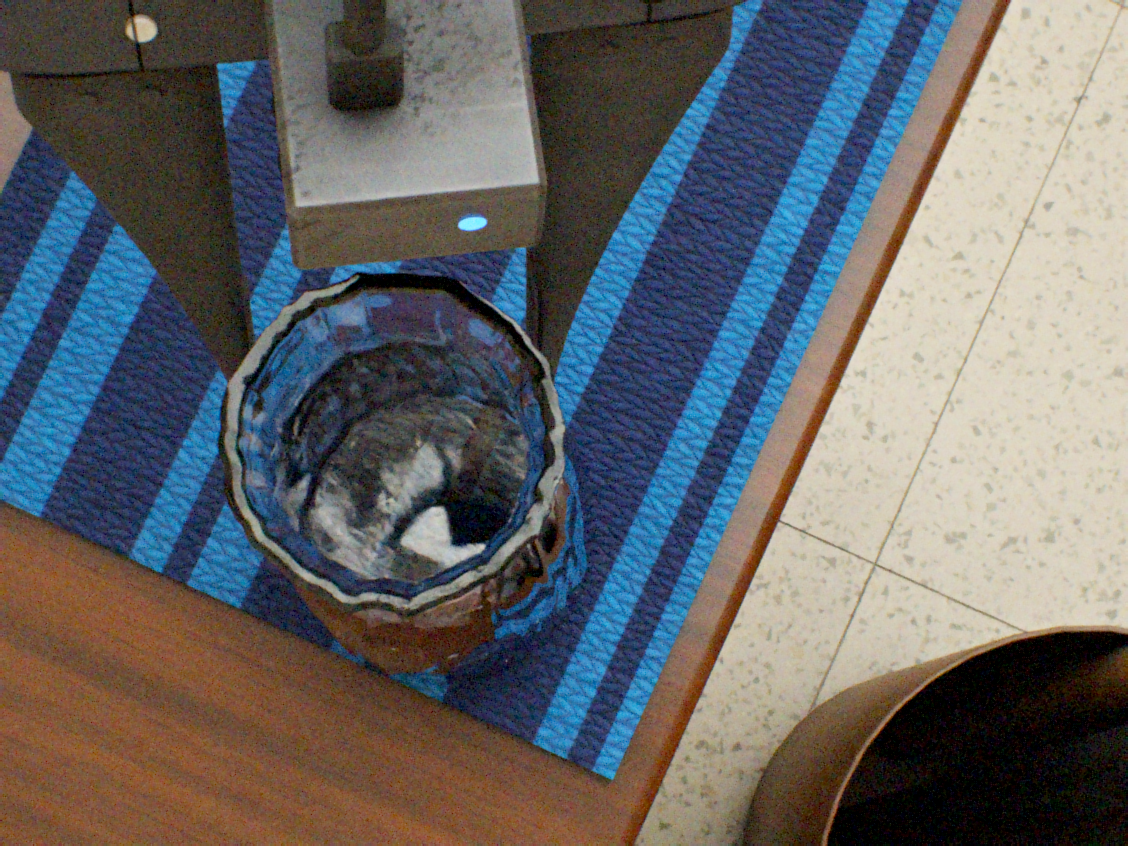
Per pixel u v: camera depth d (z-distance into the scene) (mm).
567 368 754
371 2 421
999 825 1100
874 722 1034
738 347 754
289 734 747
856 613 1498
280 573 748
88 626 751
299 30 460
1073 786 1003
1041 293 1517
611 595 746
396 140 453
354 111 455
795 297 755
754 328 754
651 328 755
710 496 749
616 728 742
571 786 745
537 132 456
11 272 758
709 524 748
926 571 1500
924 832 1202
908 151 764
